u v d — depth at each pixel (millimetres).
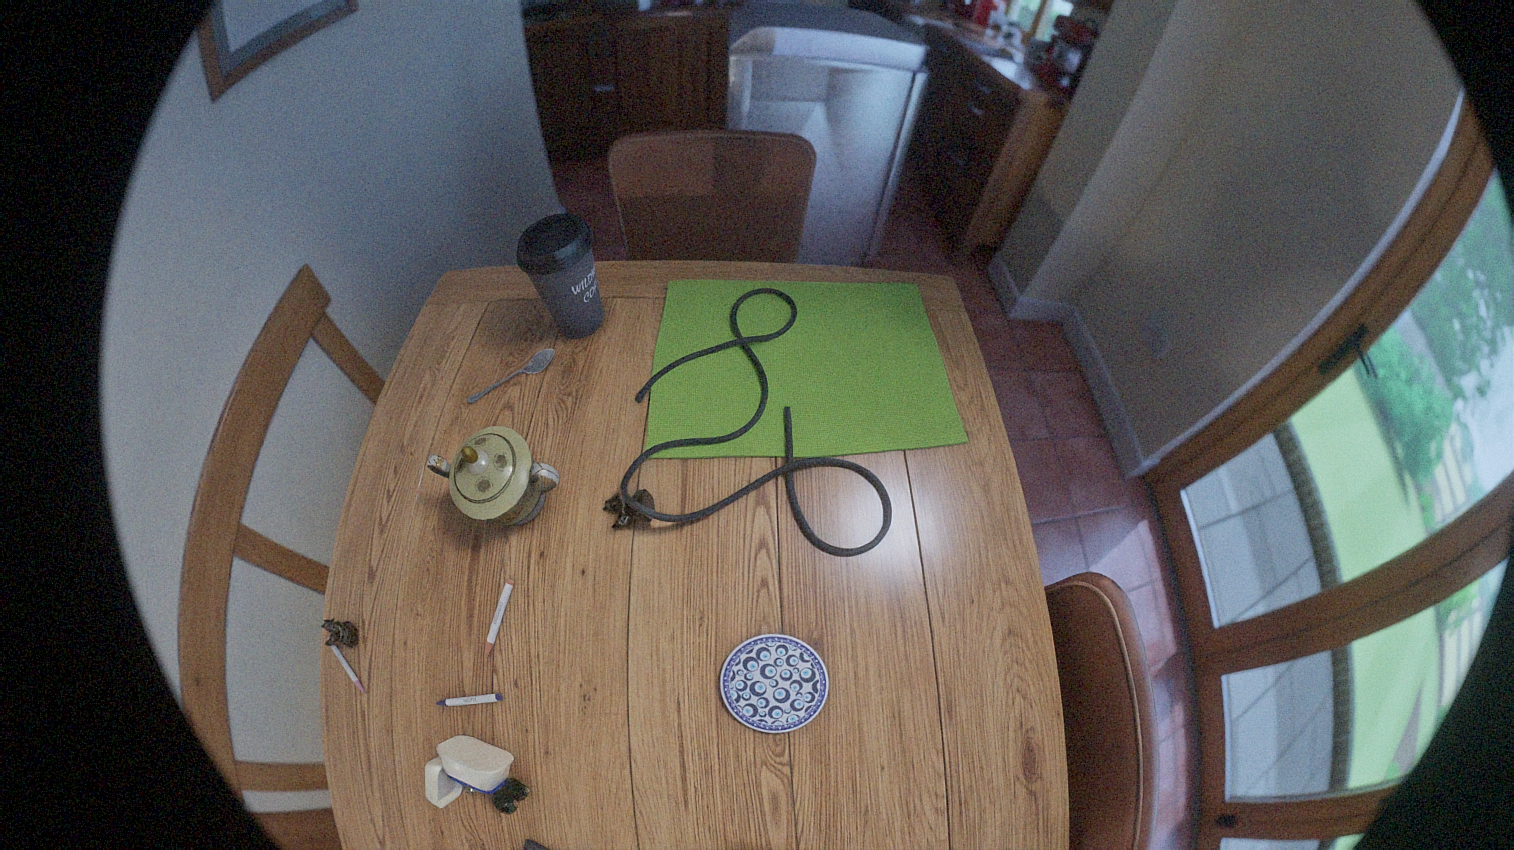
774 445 485
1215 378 1014
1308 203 588
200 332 173
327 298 492
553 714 284
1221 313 981
